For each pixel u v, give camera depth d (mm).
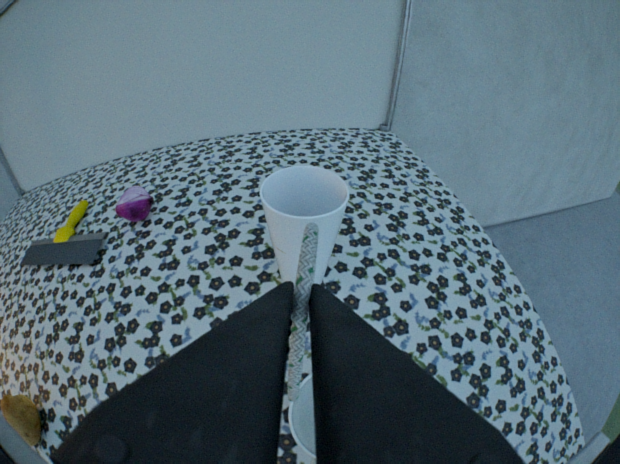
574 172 1467
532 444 150
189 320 293
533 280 1285
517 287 332
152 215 430
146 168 558
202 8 384
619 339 758
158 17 364
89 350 237
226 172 531
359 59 565
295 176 276
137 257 358
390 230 417
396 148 647
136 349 254
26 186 522
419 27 580
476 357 258
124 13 316
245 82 567
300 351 100
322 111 674
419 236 410
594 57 501
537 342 256
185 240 388
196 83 534
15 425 81
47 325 243
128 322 279
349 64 574
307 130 701
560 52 569
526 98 825
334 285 340
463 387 232
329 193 278
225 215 432
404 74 720
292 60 545
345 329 61
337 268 360
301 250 107
